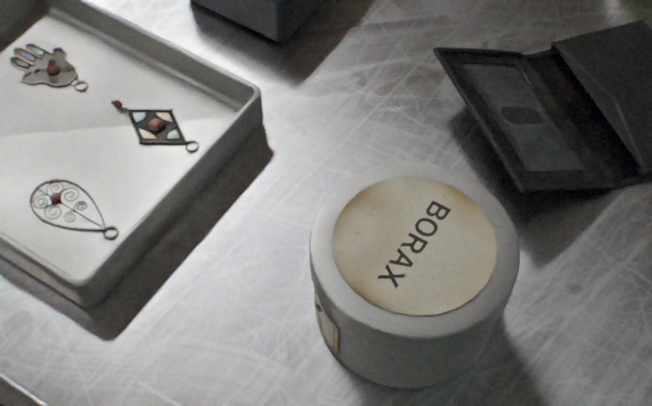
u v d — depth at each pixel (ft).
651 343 1.135
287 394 1.094
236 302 1.164
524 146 1.239
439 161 1.294
